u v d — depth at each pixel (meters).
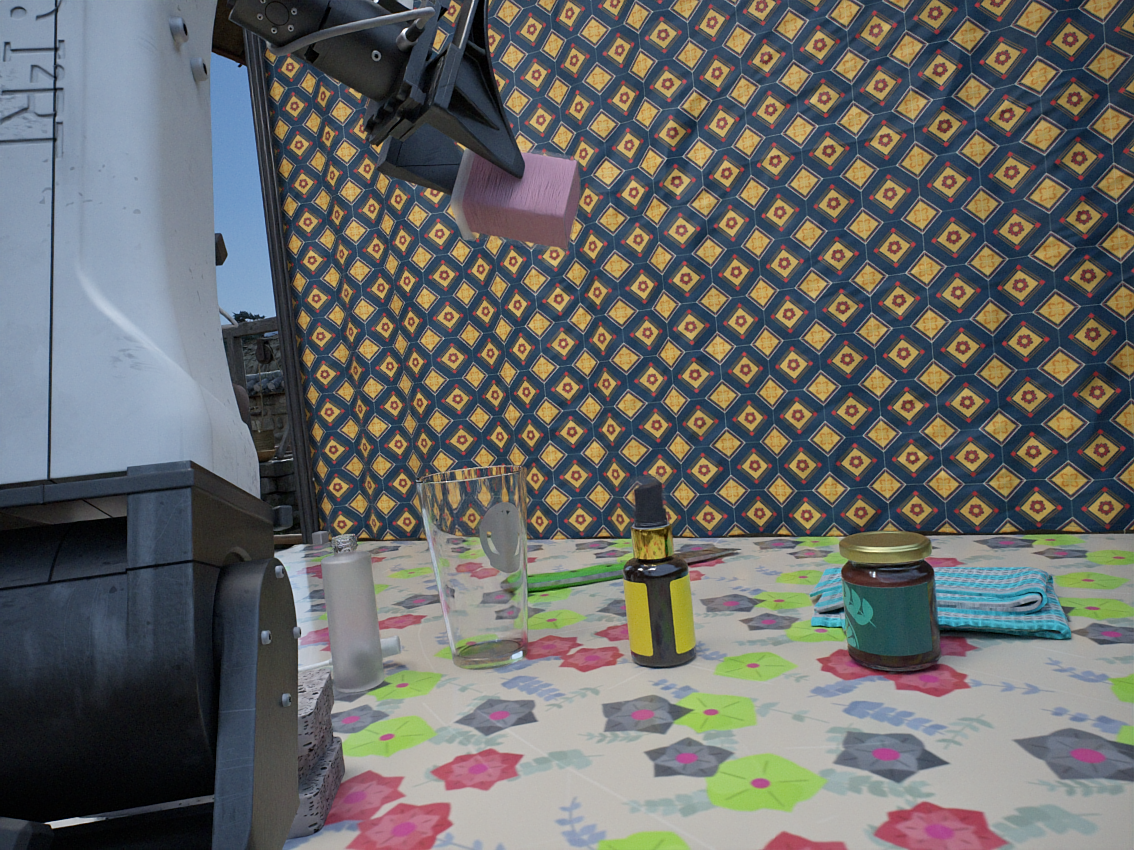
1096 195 0.809
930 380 0.886
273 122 1.254
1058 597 0.630
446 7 0.534
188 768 0.150
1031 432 0.856
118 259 0.169
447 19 1.111
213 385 0.190
